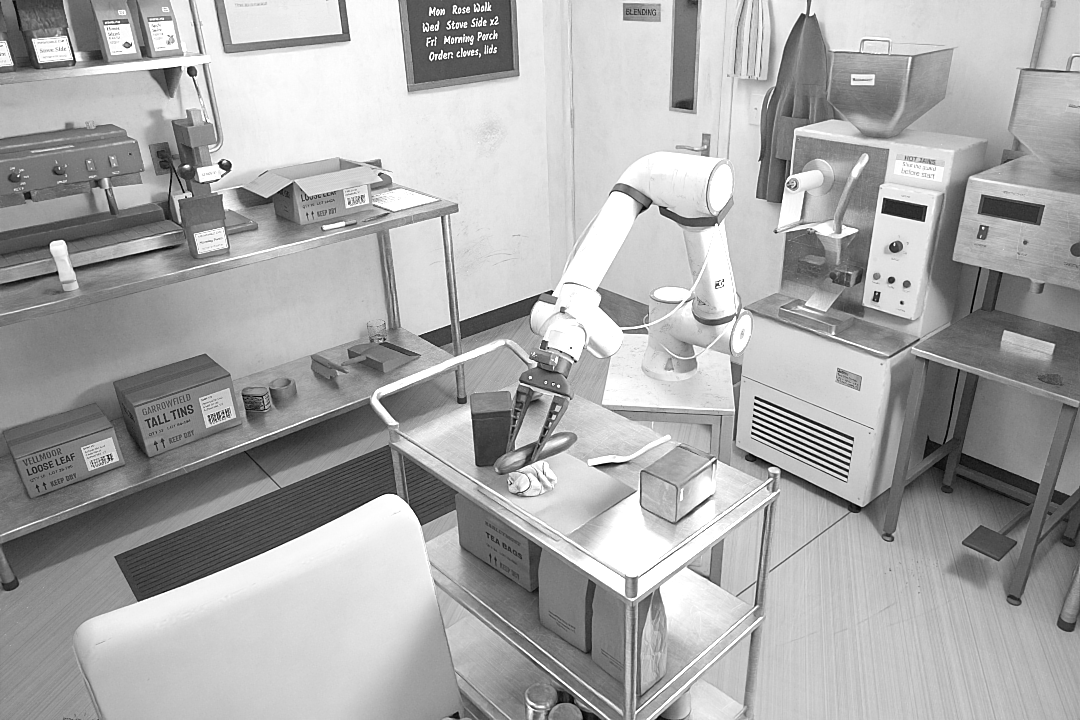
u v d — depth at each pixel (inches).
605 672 63.51
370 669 57.41
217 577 52.36
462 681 78.23
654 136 143.03
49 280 102.40
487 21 147.24
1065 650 89.05
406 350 144.97
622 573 52.97
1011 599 95.62
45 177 99.82
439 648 60.80
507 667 79.57
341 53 132.31
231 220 120.03
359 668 56.86
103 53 107.31
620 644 60.85
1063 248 82.22
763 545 64.86
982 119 101.02
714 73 129.30
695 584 71.94
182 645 49.74
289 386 130.26
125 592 102.83
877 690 85.20
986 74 99.08
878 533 107.80
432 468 67.12
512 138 159.69
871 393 102.85
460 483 65.05
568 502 62.16
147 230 111.95
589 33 147.22
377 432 135.60
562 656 65.11
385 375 136.70
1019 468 111.29
